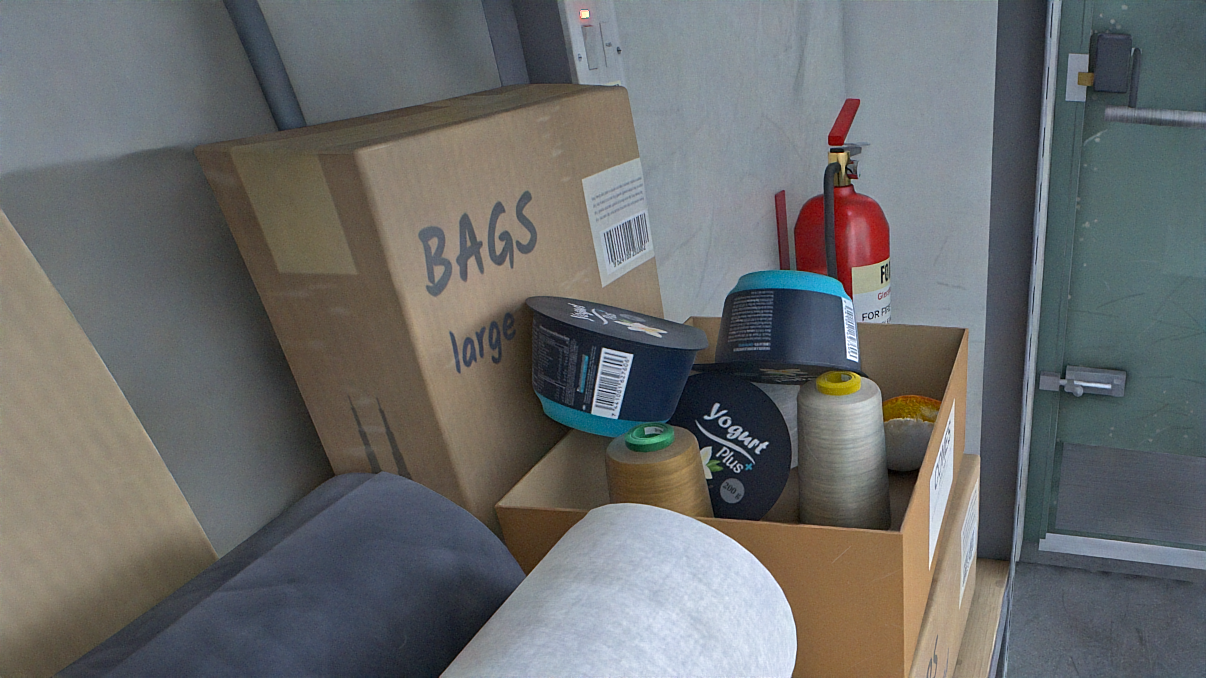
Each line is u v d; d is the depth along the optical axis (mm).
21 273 276
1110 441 2026
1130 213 1702
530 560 476
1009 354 713
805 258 1292
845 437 540
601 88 540
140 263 414
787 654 346
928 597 568
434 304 430
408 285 410
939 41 1464
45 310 283
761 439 576
